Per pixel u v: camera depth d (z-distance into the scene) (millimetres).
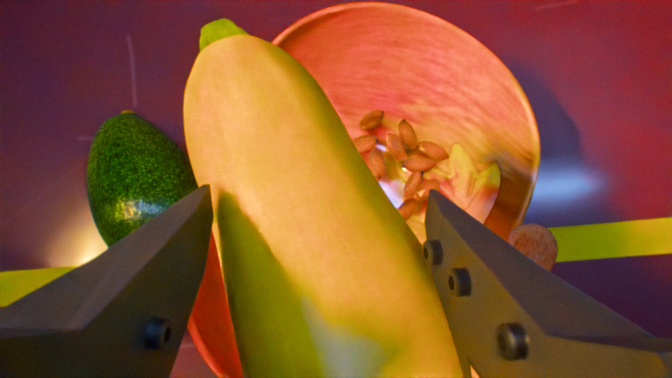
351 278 111
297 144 125
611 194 346
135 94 367
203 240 118
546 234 257
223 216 127
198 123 134
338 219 117
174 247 101
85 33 376
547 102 358
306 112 131
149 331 92
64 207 354
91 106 366
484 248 97
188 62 370
